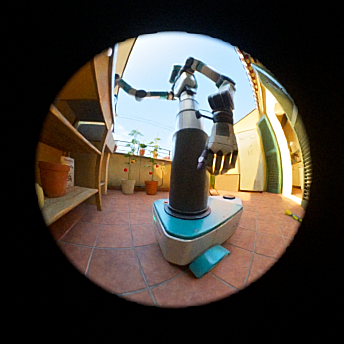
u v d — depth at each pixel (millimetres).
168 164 1869
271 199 489
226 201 344
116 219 379
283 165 481
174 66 245
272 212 244
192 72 250
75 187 246
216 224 155
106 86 130
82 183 378
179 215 216
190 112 258
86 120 307
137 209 641
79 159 361
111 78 108
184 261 106
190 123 253
